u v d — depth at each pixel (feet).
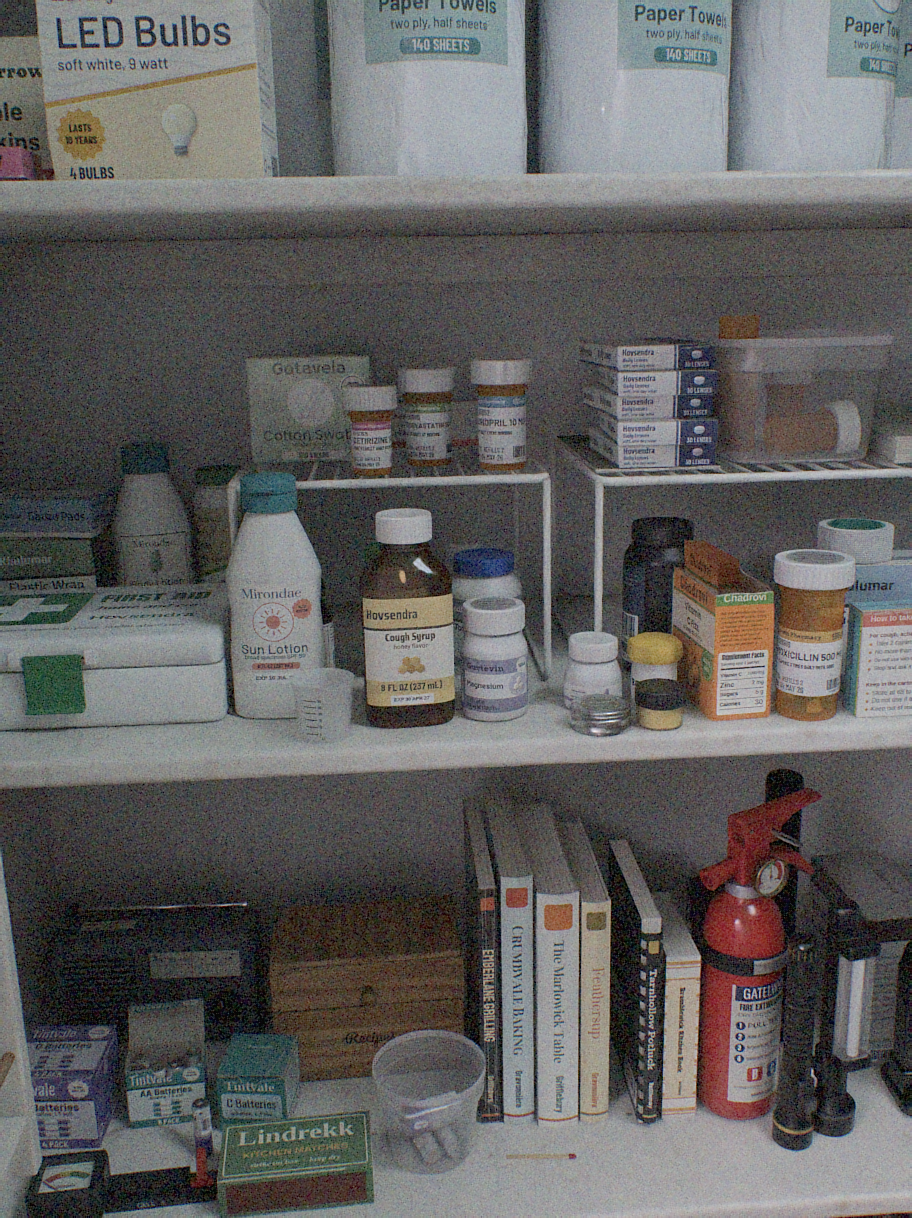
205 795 4.037
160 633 2.794
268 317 3.644
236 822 4.071
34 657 2.736
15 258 3.489
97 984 3.720
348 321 3.664
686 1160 3.242
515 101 2.672
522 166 2.740
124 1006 3.745
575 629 3.556
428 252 3.568
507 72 2.629
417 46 2.534
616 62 2.700
